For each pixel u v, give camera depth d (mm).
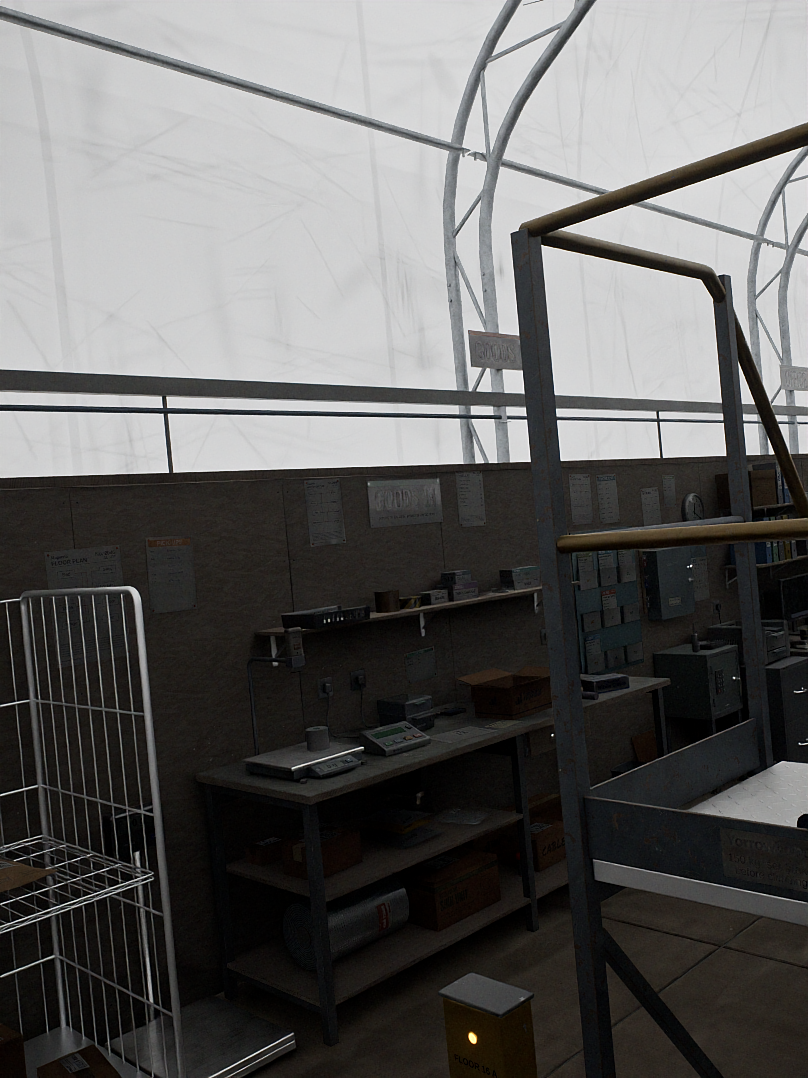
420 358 5641
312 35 4867
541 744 4451
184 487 4052
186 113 4585
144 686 2966
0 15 3771
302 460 5005
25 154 4077
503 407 5611
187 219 4608
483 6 5337
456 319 5783
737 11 6360
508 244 6247
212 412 4256
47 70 4108
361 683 4615
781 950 3985
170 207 4548
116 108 4344
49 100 4133
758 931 4177
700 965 3920
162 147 4520
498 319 6146
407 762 3871
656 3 5956
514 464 5522
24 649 3517
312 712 4448
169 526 3993
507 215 6223
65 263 4175
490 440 6027
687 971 3896
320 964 3560
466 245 5970
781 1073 3141
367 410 5341
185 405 4547
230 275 4760
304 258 5089
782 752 6319
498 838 4907
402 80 5338
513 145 6093
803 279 9218
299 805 3587
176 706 3970
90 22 4168
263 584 4300
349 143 5262
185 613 4022
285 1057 3512
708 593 6954
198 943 3979
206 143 4674
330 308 5191
